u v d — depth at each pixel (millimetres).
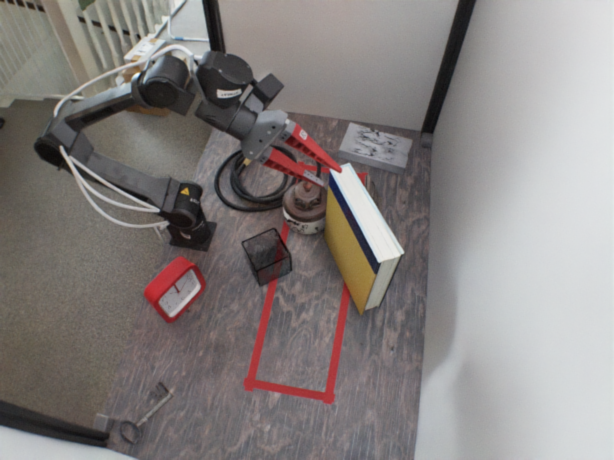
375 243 679
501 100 571
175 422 729
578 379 278
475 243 607
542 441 305
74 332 1516
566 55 373
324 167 1070
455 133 843
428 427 659
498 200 535
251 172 1058
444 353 663
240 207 986
